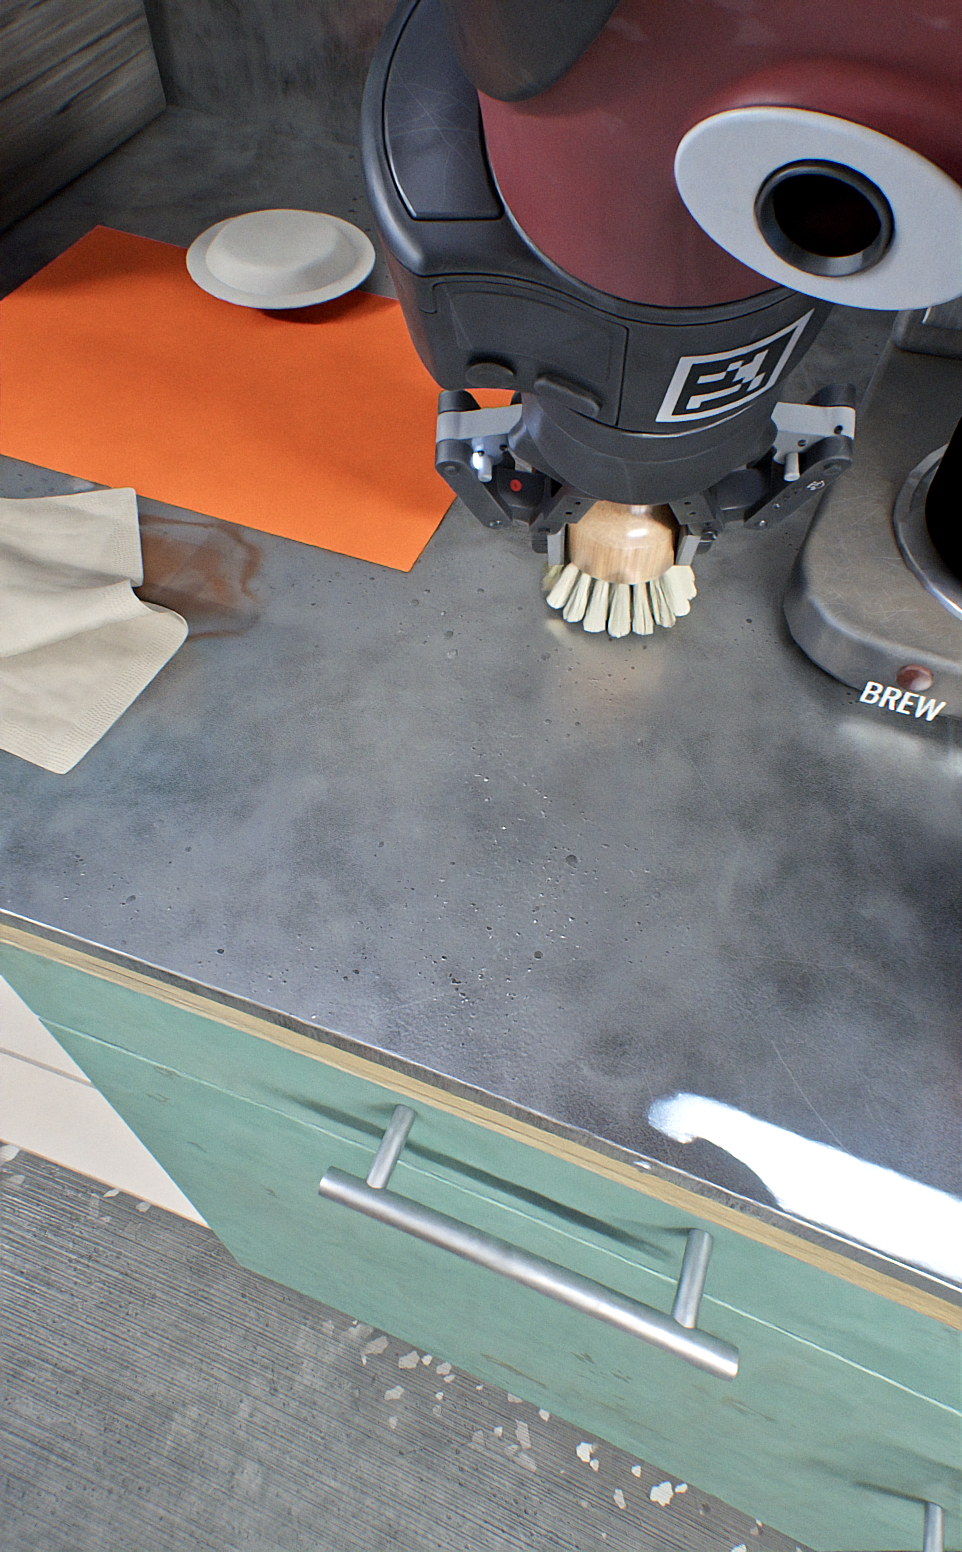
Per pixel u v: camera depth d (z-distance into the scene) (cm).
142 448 50.3
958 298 46.1
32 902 34.9
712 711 40.2
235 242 57.9
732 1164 29.6
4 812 37.2
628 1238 44.2
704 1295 46.4
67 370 54.1
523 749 39.0
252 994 32.8
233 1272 111.0
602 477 28.1
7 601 40.7
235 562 45.5
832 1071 31.3
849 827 36.8
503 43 14.7
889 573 39.9
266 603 43.9
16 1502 100.2
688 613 43.6
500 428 32.4
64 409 52.1
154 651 41.9
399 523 47.1
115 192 65.7
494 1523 98.7
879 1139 30.1
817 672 41.5
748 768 38.5
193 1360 106.4
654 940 34.0
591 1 13.0
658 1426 77.1
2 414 51.7
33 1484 100.9
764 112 13.7
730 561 45.6
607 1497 99.9
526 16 13.9
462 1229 39.3
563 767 38.5
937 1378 41.5
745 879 35.4
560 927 34.3
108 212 64.2
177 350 55.5
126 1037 50.7
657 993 32.8
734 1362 36.8
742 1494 84.4
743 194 15.1
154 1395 104.7
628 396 23.0
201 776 38.2
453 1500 99.6
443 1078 31.2
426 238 20.3
